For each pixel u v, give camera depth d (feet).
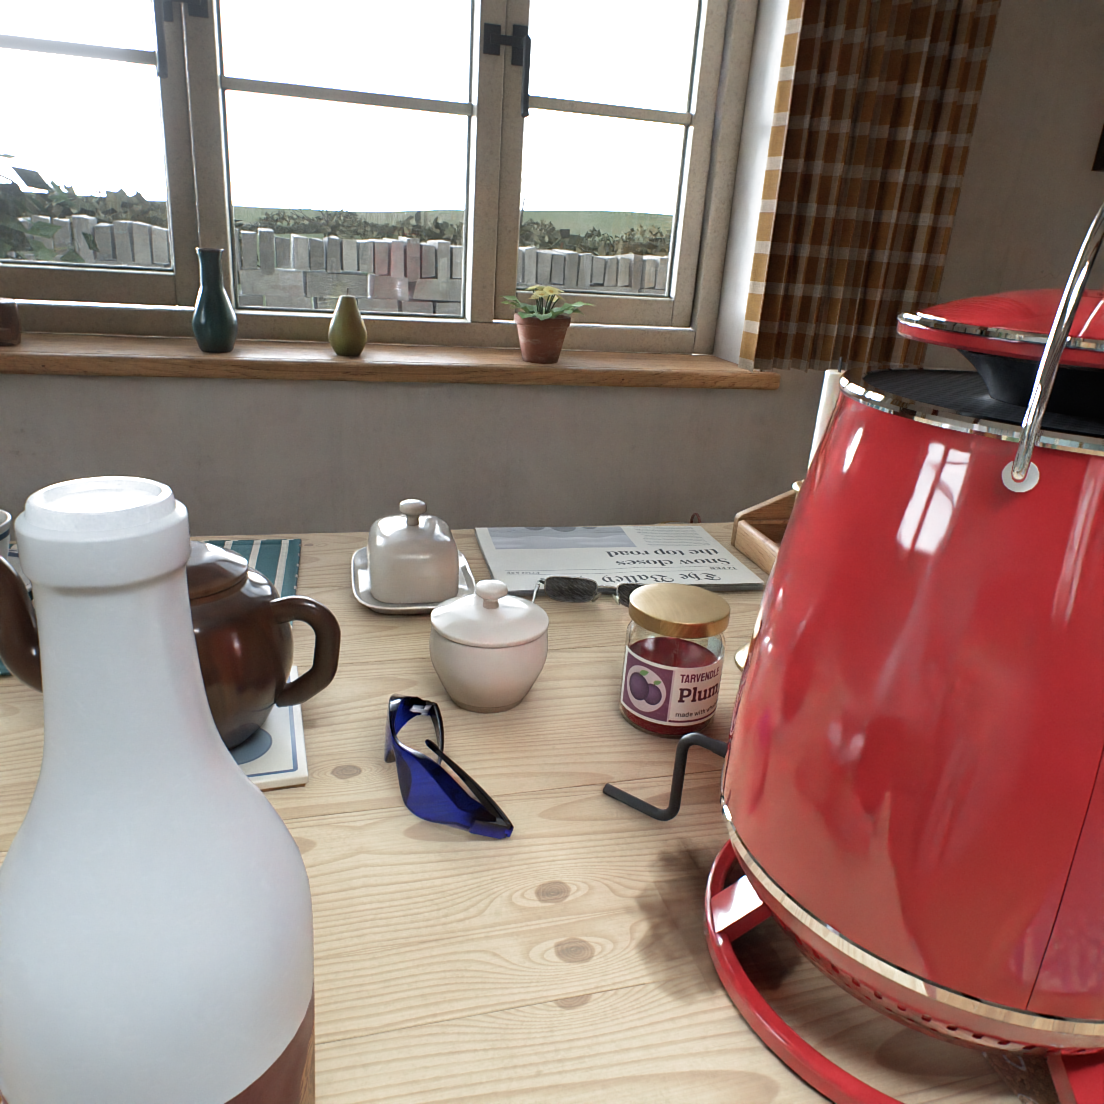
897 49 4.170
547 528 3.390
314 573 2.877
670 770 1.938
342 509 4.615
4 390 3.986
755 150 4.981
